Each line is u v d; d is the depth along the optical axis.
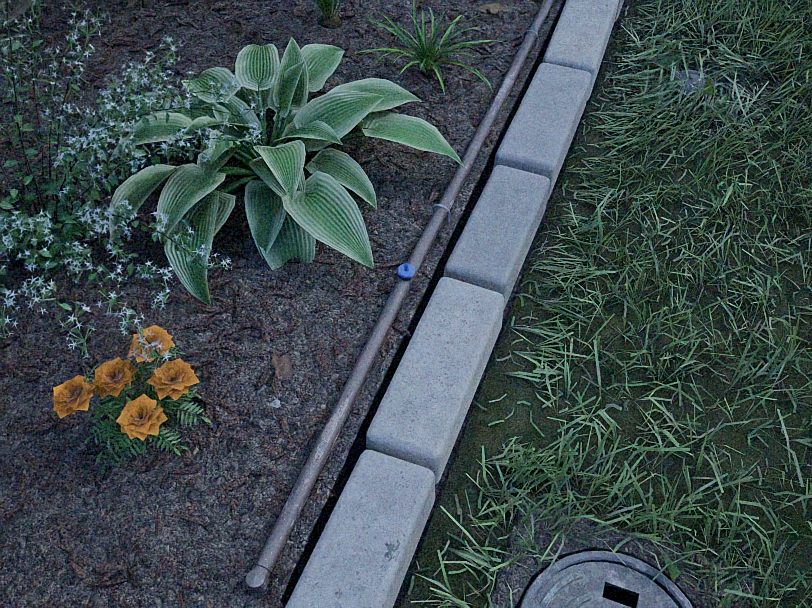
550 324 0.954
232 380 0.830
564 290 0.988
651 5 1.405
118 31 1.220
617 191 1.105
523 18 1.293
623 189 1.107
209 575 0.706
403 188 1.023
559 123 1.087
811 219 1.074
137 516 0.735
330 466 0.778
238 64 0.998
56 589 0.691
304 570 0.699
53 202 0.885
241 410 0.806
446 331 0.863
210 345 0.847
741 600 0.749
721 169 1.137
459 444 0.855
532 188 1.009
